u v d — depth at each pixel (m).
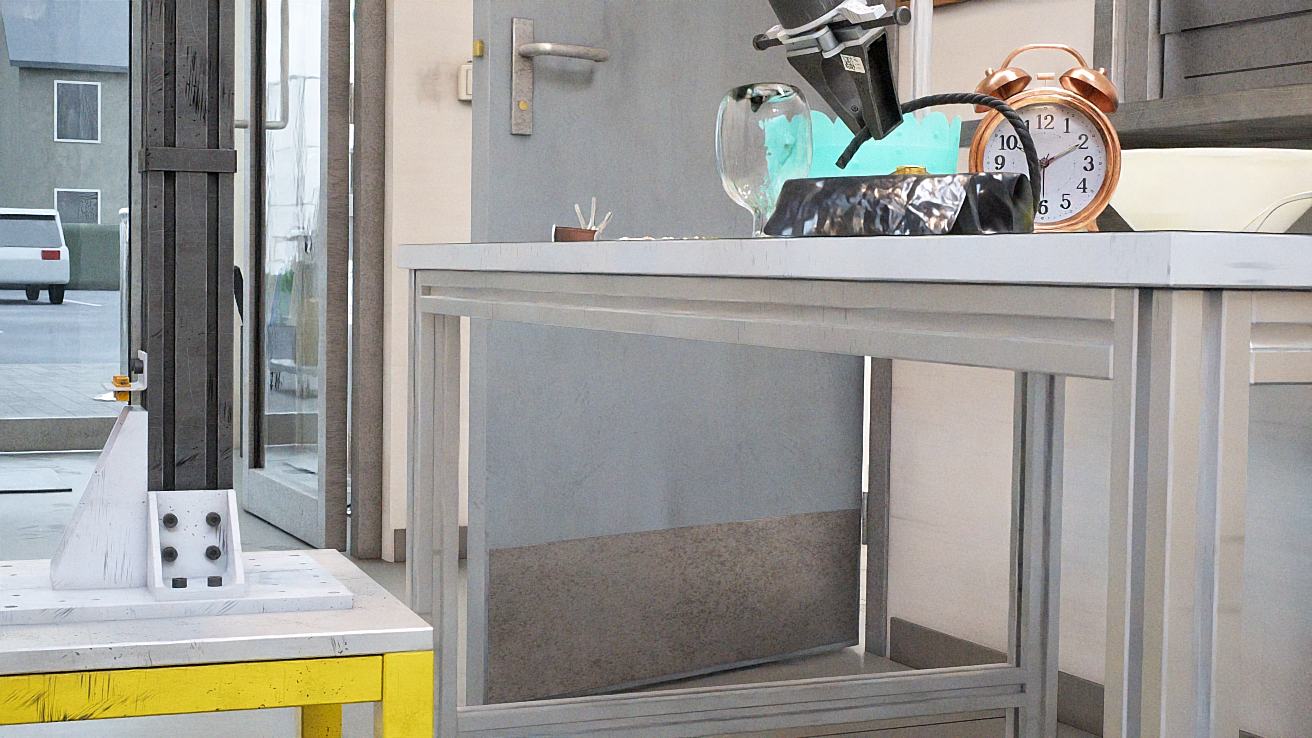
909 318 1.114
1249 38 2.744
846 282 1.162
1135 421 0.906
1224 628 0.897
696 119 3.231
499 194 2.952
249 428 5.351
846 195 1.257
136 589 1.338
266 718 2.971
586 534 3.106
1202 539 0.902
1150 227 1.817
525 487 3.014
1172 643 0.886
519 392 2.997
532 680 3.041
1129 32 2.888
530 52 2.938
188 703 1.217
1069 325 0.969
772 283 1.254
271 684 1.234
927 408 3.383
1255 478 2.630
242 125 5.326
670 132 3.191
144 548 1.349
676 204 3.208
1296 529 2.559
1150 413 0.893
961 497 3.288
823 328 1.189
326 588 1.354
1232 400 0.892
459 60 4.548
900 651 3.452
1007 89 1.505
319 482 4.661
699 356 3.261
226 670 1.224
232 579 1.324
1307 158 1.719
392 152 4.496
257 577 1.397
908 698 2.295
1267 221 1.778
